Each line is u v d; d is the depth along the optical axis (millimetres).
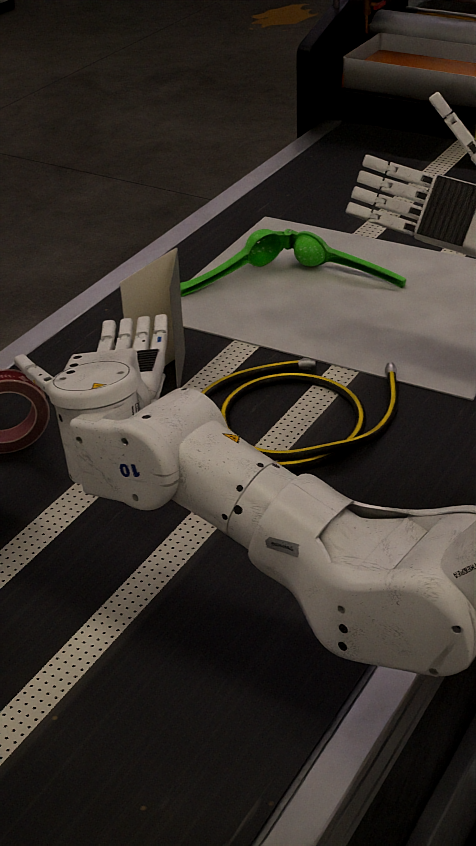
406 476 1341
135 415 1001
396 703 1069
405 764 1171
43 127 4921
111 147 4708
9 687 1097
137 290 1453
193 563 1231
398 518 970
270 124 4855
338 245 1824
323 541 935
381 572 878
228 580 1208
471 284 1705
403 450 1382
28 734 1050
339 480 1339
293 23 6021
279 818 972
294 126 4827
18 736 1049
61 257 3916
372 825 1121
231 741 1036
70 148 4715
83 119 4982
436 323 1616
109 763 1021
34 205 4270
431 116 2273
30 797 994
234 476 967
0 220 4174
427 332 1597
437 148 2140
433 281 1716
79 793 996
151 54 5682
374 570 911
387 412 1427
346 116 2298
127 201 4270
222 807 979
